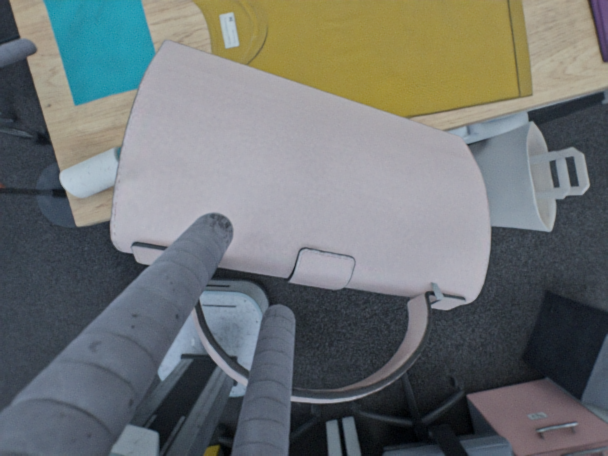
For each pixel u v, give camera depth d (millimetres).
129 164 126
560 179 800
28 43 300
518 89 423
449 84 427
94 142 465
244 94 168
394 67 429
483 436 966
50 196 1300
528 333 1336
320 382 1404
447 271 164
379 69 431
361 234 152
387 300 1361
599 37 412
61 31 455
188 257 73
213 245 85
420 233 162
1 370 1489
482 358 1355
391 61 429
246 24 439
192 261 73
